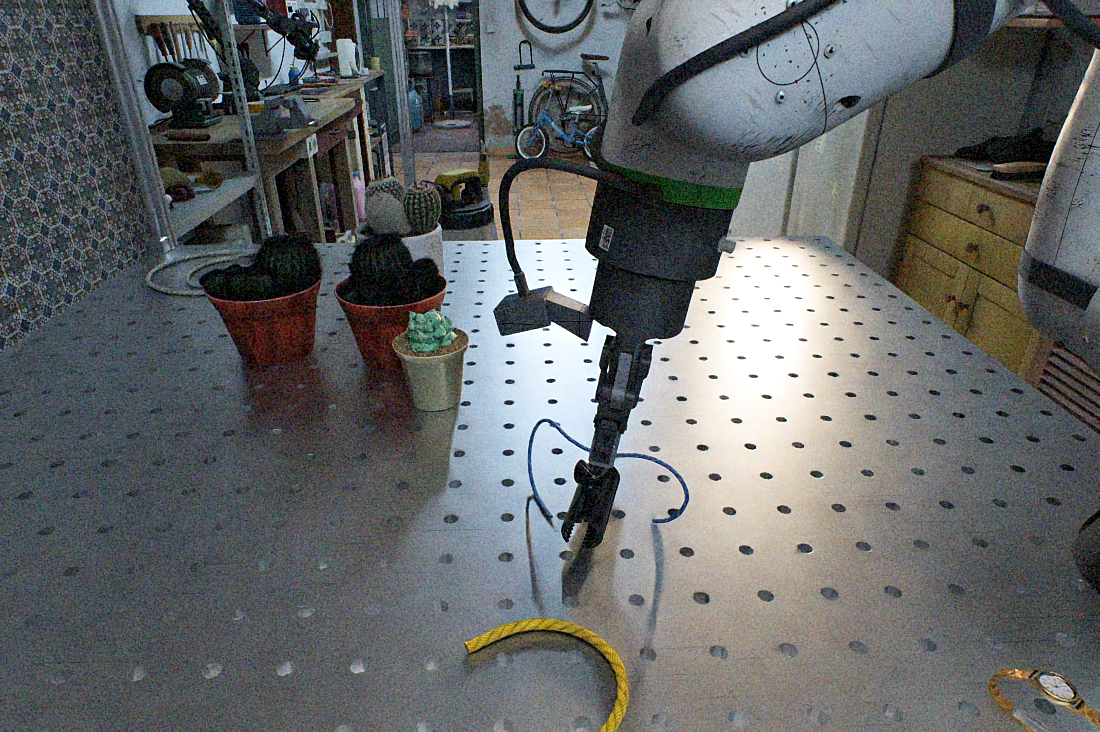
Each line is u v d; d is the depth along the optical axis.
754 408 0.789
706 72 0.307
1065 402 1.759
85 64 1.116
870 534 0.599
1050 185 0.590
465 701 0.455
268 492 0.653
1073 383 1.734
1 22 0.936
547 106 6.260
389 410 0.787
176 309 1.057
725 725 0.439
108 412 0.791
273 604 0.530
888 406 0.792
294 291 0.871
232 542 0.592
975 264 2.197
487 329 0.987
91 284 1.119
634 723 0.440
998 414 0.784
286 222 3.733
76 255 1.083
